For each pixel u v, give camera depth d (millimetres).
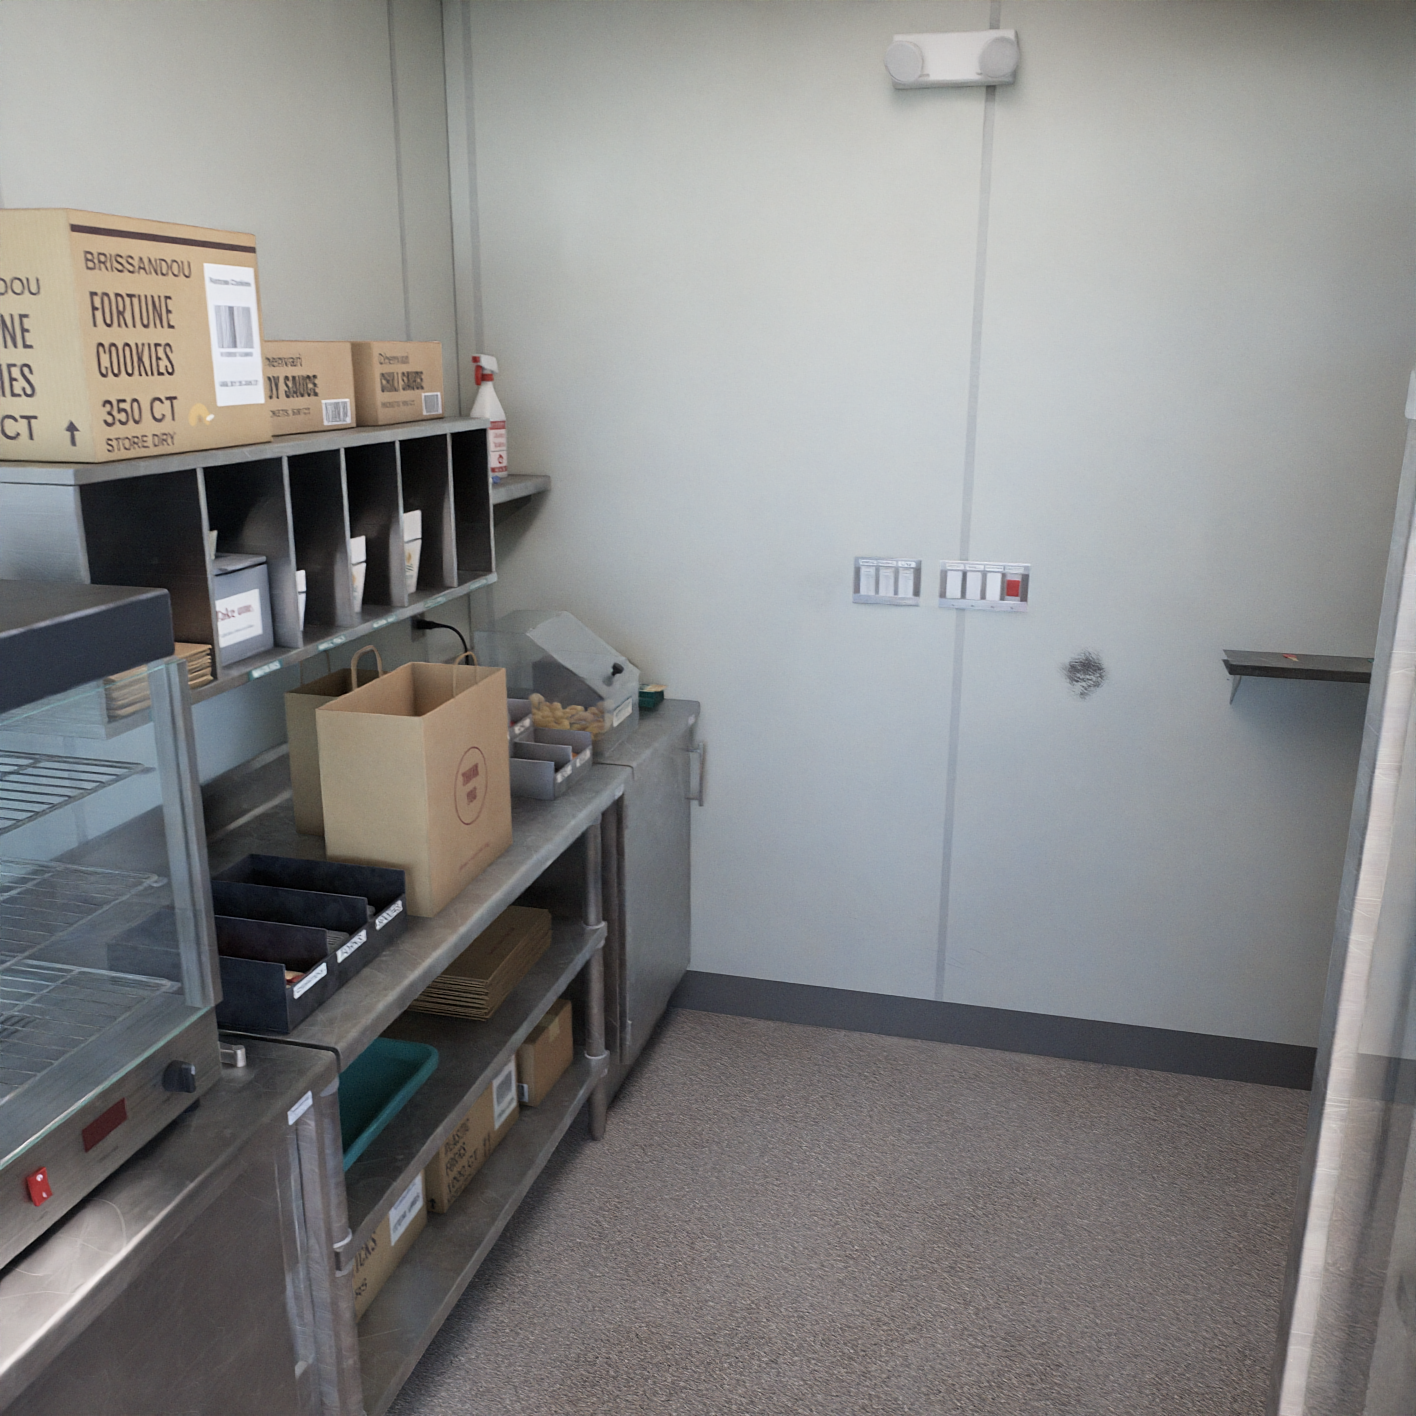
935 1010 3445
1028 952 3339
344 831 2080
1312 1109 1286
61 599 1359
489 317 3253
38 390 1625
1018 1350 2404
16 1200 1272
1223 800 3118
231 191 2370
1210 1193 2854
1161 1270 2615
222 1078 1626
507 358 3269
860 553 3178
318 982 1791
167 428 1760
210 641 1873
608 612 3380
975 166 2890
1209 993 3250
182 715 1442
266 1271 1663
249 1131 1519
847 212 2981
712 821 3462
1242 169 2764
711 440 3196
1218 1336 2442
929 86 2850
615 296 3162
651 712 3254
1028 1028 3394
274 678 2616
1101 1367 2366
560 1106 2770
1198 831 3152
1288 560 2943
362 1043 1755
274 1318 1690
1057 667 3132
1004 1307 2512
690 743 3389
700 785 3368
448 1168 2424
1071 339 2934
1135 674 3092
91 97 2020
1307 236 2767
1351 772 3029
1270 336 2834
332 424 2266
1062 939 3308
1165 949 3248
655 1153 2982
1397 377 2794
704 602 3308
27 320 1603
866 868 3389
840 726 3305
